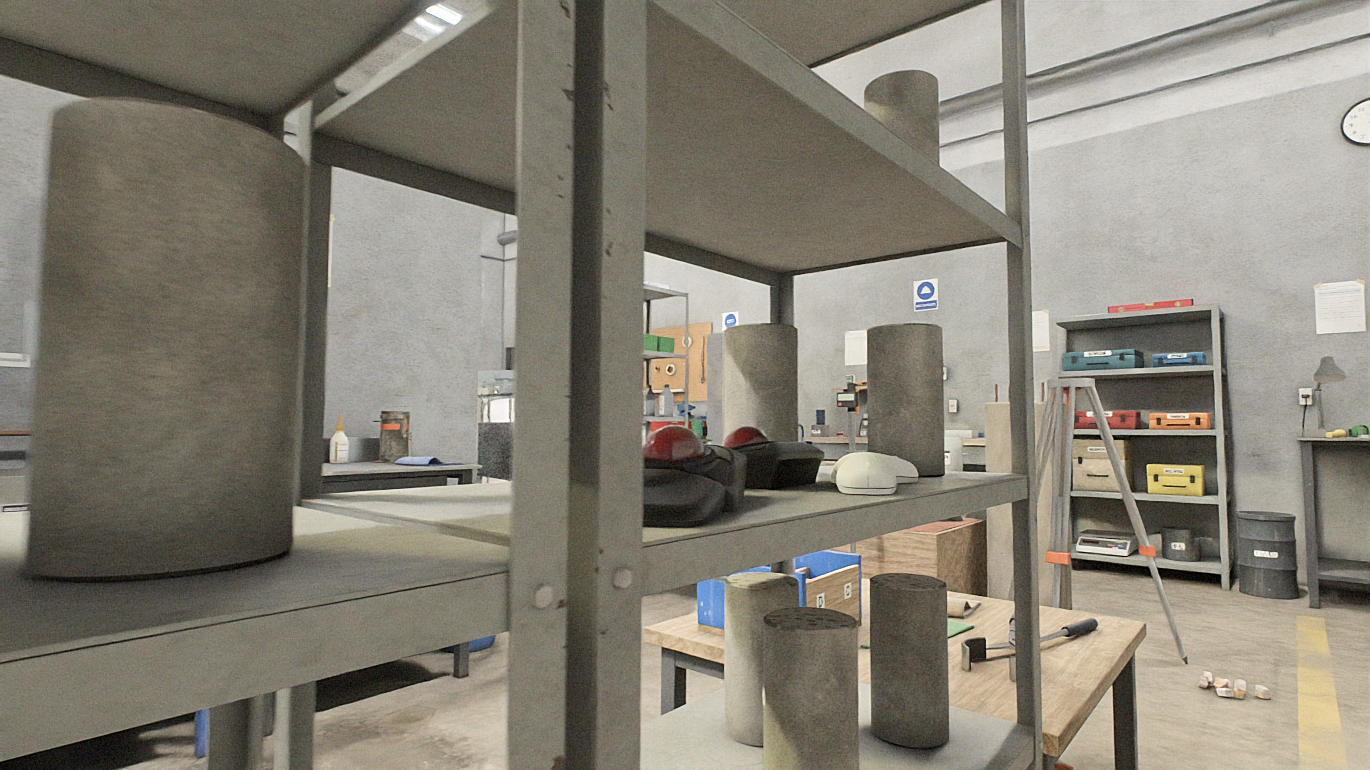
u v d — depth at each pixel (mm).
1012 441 984
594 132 375
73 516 280
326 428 2799
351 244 2899
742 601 903
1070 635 1404
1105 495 4447
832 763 698
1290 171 4287
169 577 290
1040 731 938
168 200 294
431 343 3154
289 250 337
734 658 908
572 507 372
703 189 810
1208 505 4474
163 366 290
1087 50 5048
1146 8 4821
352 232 2904
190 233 297
